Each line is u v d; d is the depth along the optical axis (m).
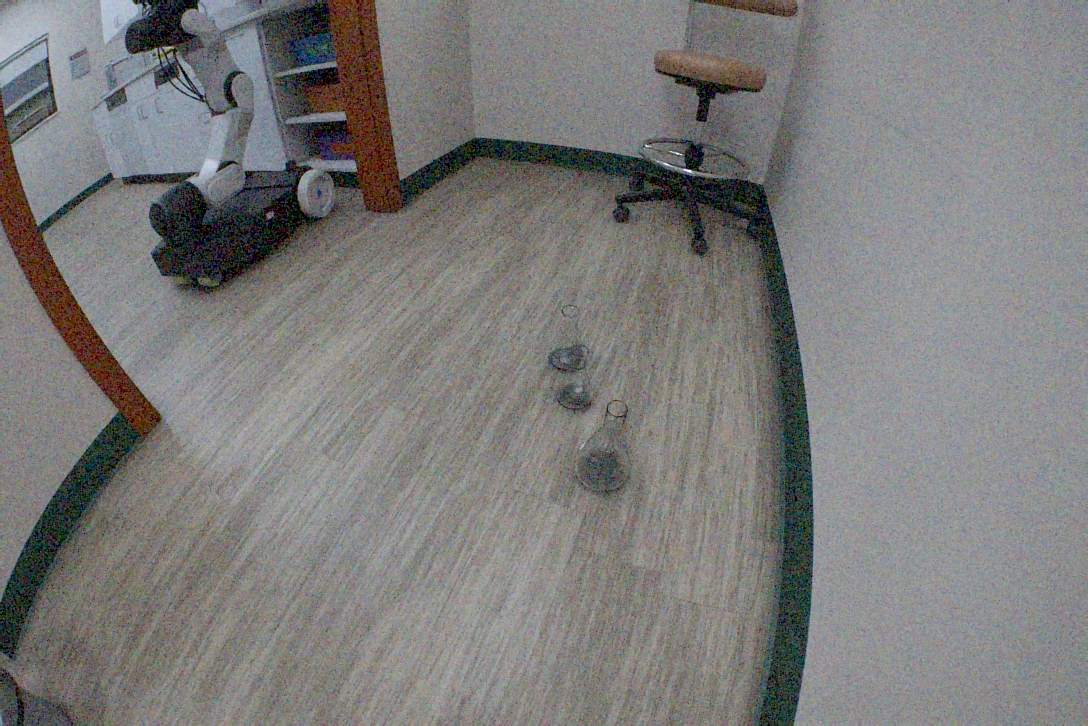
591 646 0.520
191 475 0.689
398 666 0.489
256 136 1.634
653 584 0.586
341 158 1.707
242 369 0.915
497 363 0.938
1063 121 0.105
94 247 1.597
